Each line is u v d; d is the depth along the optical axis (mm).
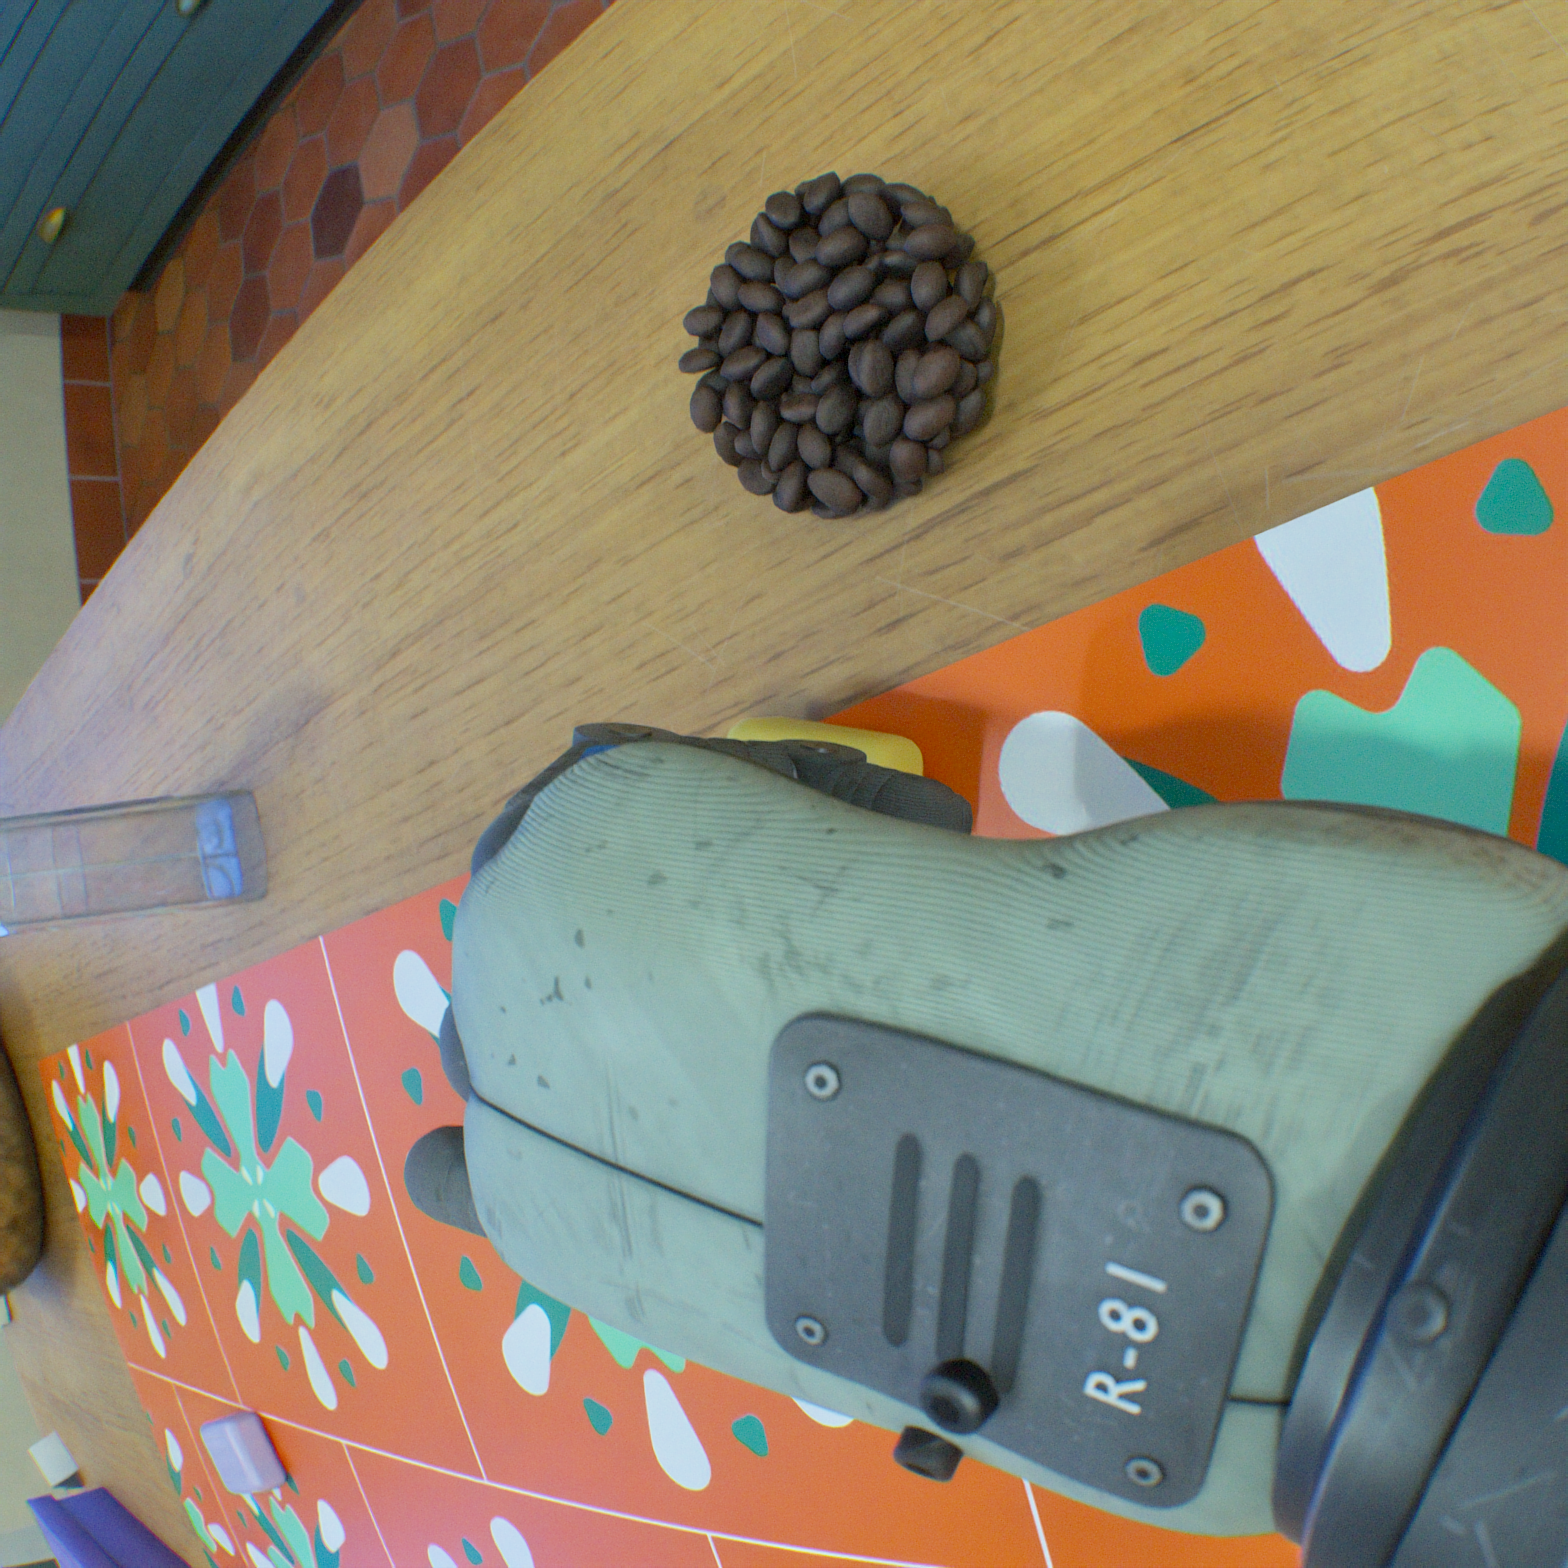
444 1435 364
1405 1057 73
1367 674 173
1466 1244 60
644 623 274
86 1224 608
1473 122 152
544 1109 114
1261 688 184
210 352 2098
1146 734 197
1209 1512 81
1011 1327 86
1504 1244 58
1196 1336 76
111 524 2386
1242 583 185
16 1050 672
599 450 279
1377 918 79
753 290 219
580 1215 114
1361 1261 66
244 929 419
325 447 359
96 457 2393
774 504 228
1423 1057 72
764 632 251
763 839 105
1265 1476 78
